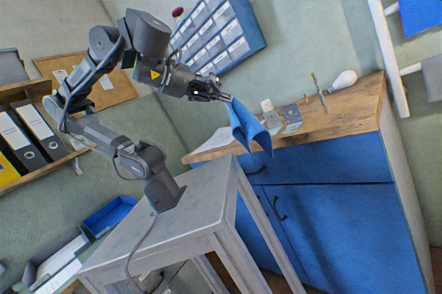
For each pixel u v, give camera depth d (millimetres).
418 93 693
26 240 1053
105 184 1345
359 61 748
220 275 1251
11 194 1043
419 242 636
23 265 1032
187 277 1041
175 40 1056
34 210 1092
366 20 681
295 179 674
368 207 562
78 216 1219
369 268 671
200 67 1045
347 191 577
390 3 628
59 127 456
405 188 614
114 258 383
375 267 653
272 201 805
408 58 664
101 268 391
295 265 935
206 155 878
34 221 1085
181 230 355
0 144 1045
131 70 1598
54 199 1156
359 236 630
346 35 733
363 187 542
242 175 636
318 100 759
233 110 491
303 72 889
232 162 578
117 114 1470
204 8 936
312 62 847
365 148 489
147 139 1594
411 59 661
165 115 1741
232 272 353
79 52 1348
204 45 959
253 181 816
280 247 714
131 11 319
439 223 856
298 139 557
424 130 733
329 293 953
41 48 1228
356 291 767
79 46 1372
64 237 1132
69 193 1208
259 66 1002
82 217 1232
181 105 1558
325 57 809
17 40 1159
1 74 902
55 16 1304
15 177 859
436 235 888
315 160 591
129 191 1440
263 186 793
